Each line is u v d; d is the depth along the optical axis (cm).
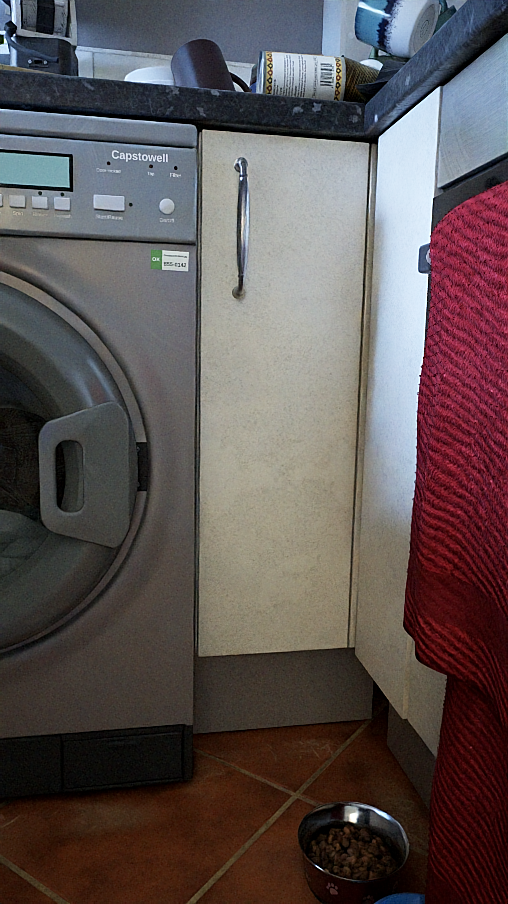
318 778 94.1
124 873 76.4
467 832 55.7
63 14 90.2
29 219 75.0
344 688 107.2
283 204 88.7
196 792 90.6
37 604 77.6
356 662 106.8
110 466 76.3
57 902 72.4
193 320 80.6
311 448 94.7
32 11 88.9
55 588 77.7
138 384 79.9
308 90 88.4
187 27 136.5
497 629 44.2
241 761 97.6
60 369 74.0
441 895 58.7
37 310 74.0
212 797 89.6
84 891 73.8
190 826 84.1
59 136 74.7
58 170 74.6
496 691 44.7
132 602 84.7
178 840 81.7
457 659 49.5
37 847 80.1
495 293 43.7
